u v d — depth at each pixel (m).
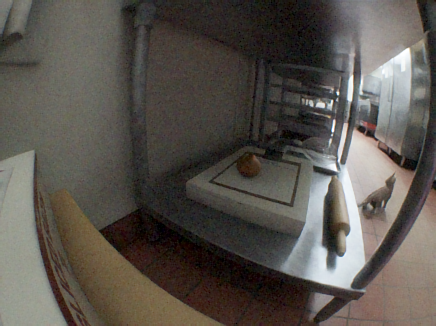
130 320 0.072
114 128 0.413
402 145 1.388
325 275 0.248
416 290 0.181
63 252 0.096
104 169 0.411
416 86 1.054
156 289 0.102
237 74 0.890
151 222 0.504
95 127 0.364
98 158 0.390
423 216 0.548
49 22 0.139
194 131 0.709
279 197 0.428
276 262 0.297
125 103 0.421
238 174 0.541
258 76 0.973
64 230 0.131
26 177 0.084
